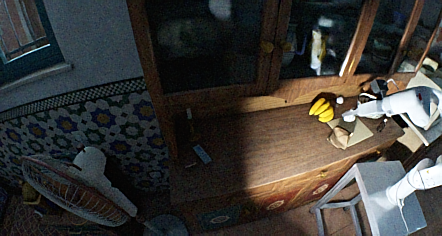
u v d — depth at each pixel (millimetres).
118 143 1044
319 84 661
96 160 528
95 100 806
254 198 944
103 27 600
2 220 750
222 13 443
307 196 1254
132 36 663
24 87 619
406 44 609
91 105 817
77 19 540
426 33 596
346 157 854
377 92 547
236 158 868
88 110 831
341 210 1429
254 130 999
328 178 1089
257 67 555
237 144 929
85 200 452
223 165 839
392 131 981
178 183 767
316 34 643
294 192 1073
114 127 953
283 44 483
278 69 571
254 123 1038
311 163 838
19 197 960
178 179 781
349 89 1194
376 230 634
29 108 697
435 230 1027
